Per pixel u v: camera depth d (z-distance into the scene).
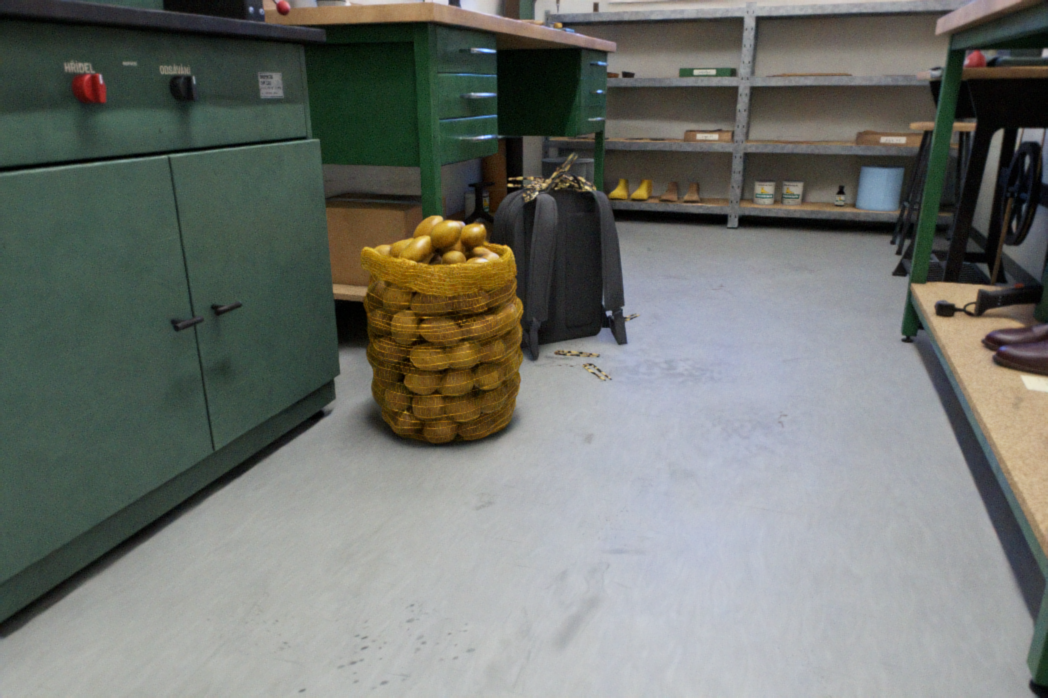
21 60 0.979
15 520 1.018
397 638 1.045
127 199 1.135
